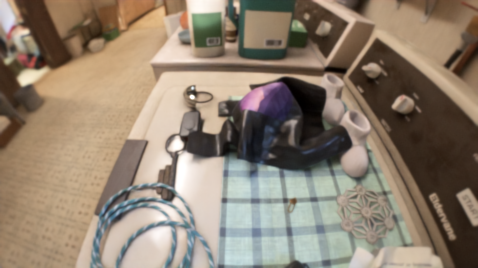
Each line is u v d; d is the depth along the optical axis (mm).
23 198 998
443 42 339
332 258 184
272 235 207
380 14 568
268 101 266
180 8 3341
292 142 259
